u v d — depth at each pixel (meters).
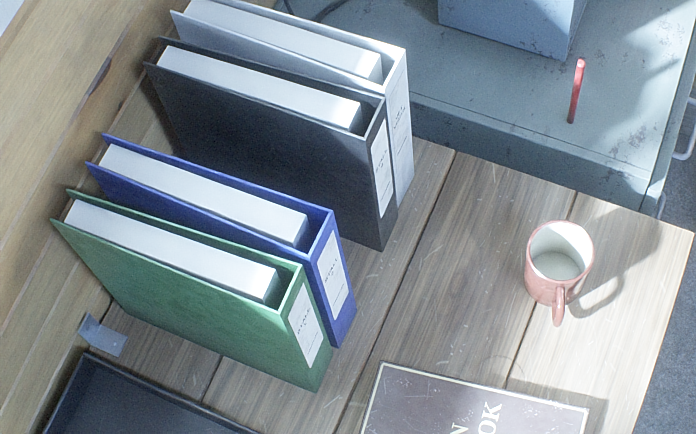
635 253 1.262
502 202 1.310
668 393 1.922
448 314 1.253
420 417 1.177
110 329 1.283
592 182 1.385
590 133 1.351
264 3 1.466
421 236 1.302
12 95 0.946
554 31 1.326
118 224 1.025
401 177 1.274
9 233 1.023
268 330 1.035
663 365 1.947
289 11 1.381
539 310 1.243
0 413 1.119
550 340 1.225
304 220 1.010
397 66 1.068
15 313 1.084
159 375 1.254
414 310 1.259
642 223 1.278
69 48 1.015
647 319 1.223
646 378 1.192
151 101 1.235
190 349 1.265
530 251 1.212
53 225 1.106
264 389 1.234
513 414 1.167
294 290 0.982
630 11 1.430
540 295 1.217
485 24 1.380
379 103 1.060
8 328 1.079
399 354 1.237
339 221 1.264
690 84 1.399
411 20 1.456
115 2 1.070
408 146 1.246
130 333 1.282
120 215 1.029
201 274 0.993
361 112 1.076
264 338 1.075
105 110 1.133
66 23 0.993
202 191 1.032
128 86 1.166
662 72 1.382
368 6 1.474
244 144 1.179
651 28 1.415
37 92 0.990
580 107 1.370
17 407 1.152
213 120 1.156
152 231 1.018
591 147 1.342
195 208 1.015
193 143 1.248
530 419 1.162
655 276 1.246
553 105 1.375
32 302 1.114
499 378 1.212
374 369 1.232
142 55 1.172
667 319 1.220
